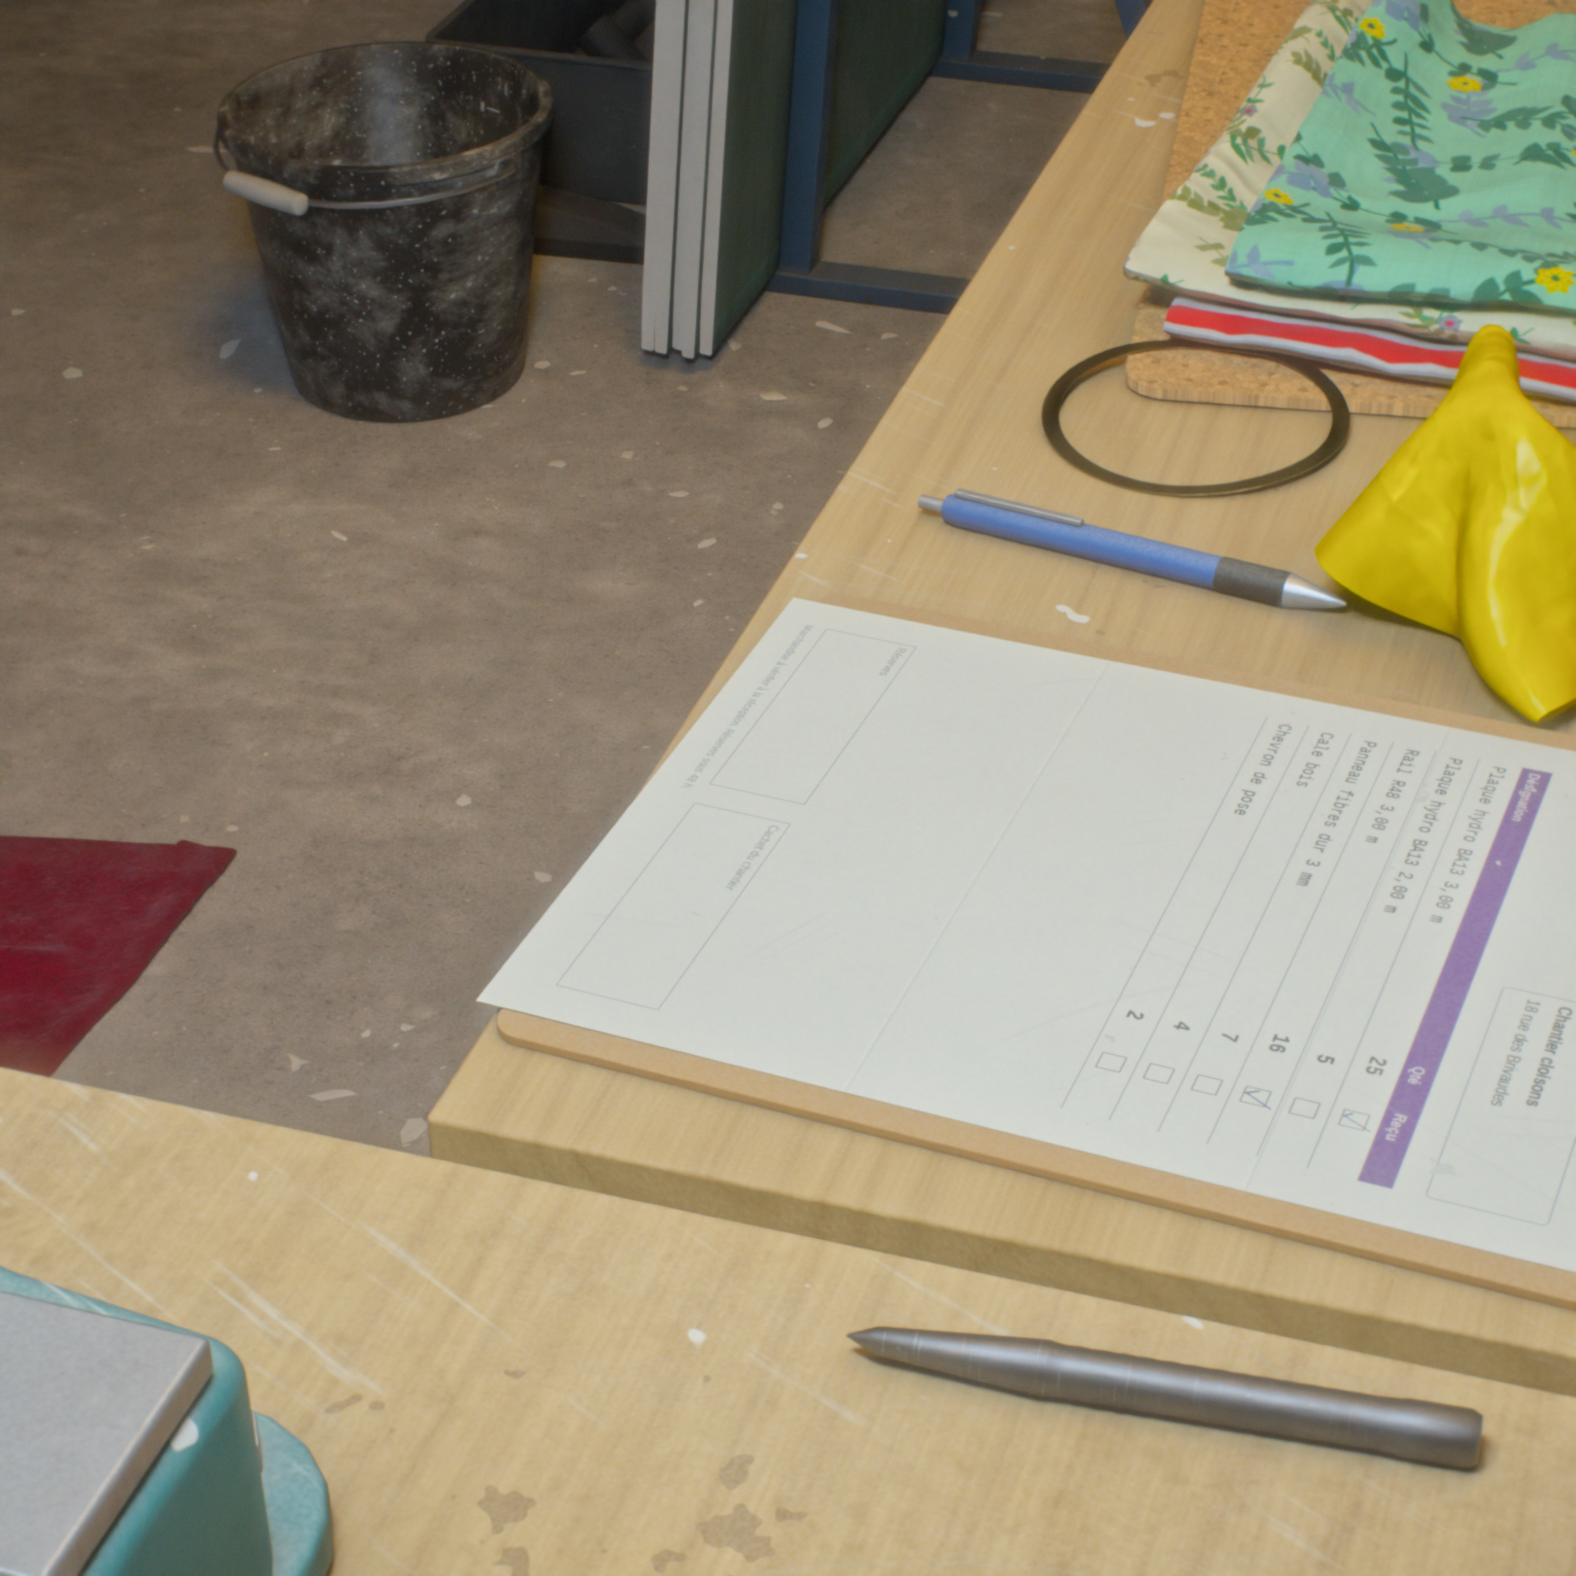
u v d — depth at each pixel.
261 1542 0.561
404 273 2.704
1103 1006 0.813
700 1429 0.616
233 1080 2.070
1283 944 0.832
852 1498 0.600
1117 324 1.135
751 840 0.874
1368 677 0.943
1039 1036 0.803
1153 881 0.856
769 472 2.721
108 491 2.714
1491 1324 0.721
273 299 2.803
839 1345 0.634
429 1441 0.614
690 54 2.708
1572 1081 0.785
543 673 2.466
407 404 2.789
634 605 2.546
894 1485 0.603
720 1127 0.782
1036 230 1.201
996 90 3.397
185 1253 0.659
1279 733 0.913
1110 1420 0.616
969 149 3.271
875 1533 0.593
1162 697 0.930
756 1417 0.618
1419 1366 0.627
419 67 2.864
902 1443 0.612
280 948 2.185
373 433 2.791
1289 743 0.909
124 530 2.659
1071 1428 0.614
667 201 2.779
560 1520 0.597
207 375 2.886
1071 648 0.953
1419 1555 0.587
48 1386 0.523
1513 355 0.961
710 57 2.691
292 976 2.159
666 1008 0.815
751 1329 0.638
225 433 2.795
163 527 2.662
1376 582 0.951
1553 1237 0.740
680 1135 0.779
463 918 2.209
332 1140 0.687
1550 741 0.908
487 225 2.713
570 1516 0.598
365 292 2.715
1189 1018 0.808
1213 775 0.897
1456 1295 0.729
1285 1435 0.610
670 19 2.686
